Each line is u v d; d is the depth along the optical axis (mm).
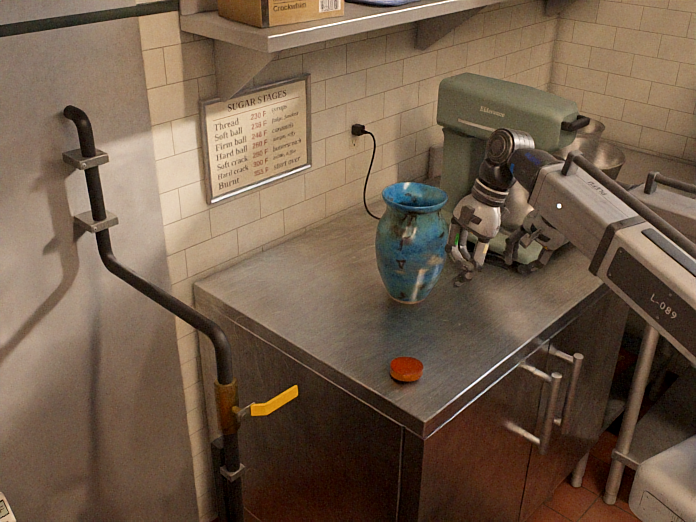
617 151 2179
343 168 1992
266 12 1348
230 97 1569
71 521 1709
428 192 1616
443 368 1446
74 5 1300
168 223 1622
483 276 1763
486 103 1772
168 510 1943
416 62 2066
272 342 1570
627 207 1065
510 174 1222
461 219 1252
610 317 1869
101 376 1627
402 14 1542
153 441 1815
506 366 1489
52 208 1402
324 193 1970
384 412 1382
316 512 1693
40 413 1543
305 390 1546
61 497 1662
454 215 1286
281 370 1584
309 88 1781
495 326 1576
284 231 1907
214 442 1400
